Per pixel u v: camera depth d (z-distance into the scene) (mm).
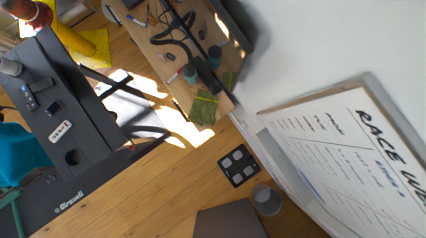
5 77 1171
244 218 1663
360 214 677
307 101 508
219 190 2132
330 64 378
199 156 2149
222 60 738
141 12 1401
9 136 1308
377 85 309
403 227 485
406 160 342
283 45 478
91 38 2195
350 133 438
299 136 730
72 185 2127
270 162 1884
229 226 1602
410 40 236
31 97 1148
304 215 2118
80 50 2022
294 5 366
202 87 1377
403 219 464
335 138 509
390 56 269
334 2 292
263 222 2117
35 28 1531
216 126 2164
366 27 273
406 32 235
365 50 296
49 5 1550
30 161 1332
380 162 408
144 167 2143
